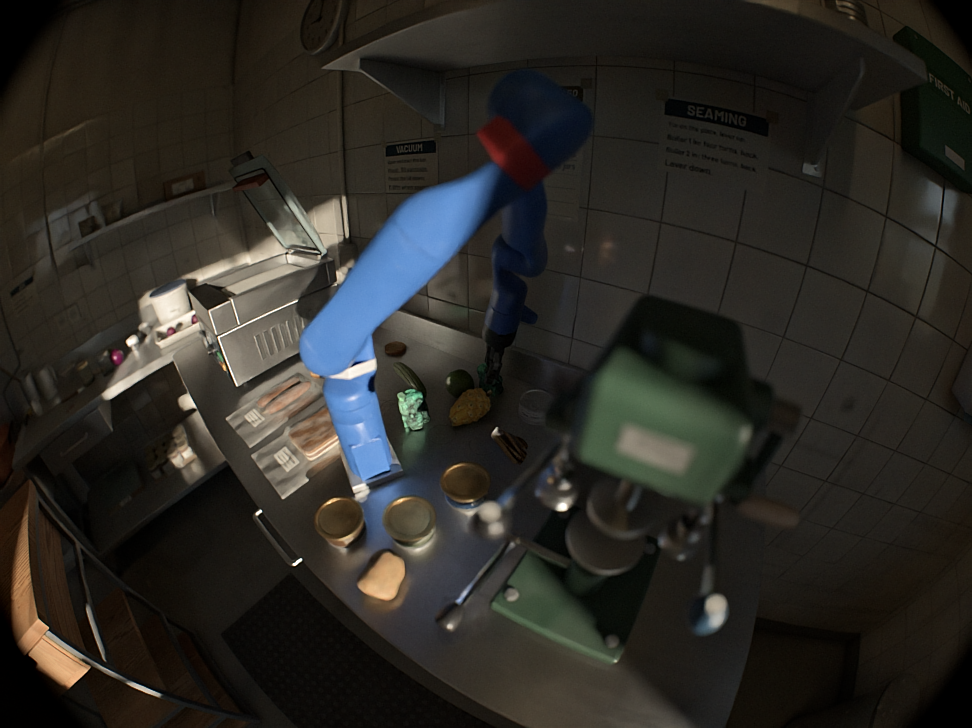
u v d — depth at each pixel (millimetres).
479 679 327
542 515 579
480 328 962
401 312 1088
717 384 202
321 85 869
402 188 887
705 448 186
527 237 515
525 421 792
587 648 346
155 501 1028
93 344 943
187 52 815
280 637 846
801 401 547
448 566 488
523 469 674
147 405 1329
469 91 657
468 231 374
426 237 361
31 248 445
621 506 316
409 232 359
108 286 982
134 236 1053
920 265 278
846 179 335
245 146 1312
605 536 368
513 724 683
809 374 519
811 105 311
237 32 986
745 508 270
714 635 343
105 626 289
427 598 436
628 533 295
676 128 485
